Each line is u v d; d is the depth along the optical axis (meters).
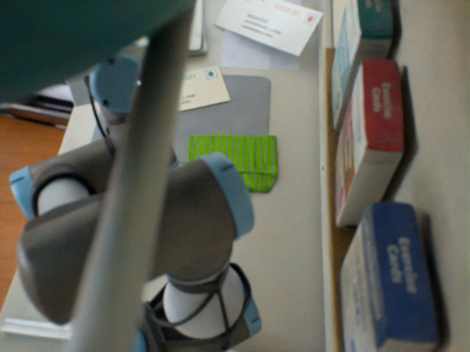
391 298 0.348
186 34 0.276
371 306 0.379
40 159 2.024
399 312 0.342
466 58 0.337
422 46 0.431
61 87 1.896
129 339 0.185
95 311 0.184
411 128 0.444
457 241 0.331
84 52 0.164
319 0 1.167
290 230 0.860
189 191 0.368
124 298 0.189
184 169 0.385
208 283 0.439
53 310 0.344
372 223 0.381
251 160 0.933
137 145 0.226
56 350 0.760
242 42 1.126
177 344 0.532
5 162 2.019
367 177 0.460
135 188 0.213
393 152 0.426
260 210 0.884
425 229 0.393
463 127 0.333
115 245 0.199
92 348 0.177
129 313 0.188
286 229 0.861
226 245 0.408
